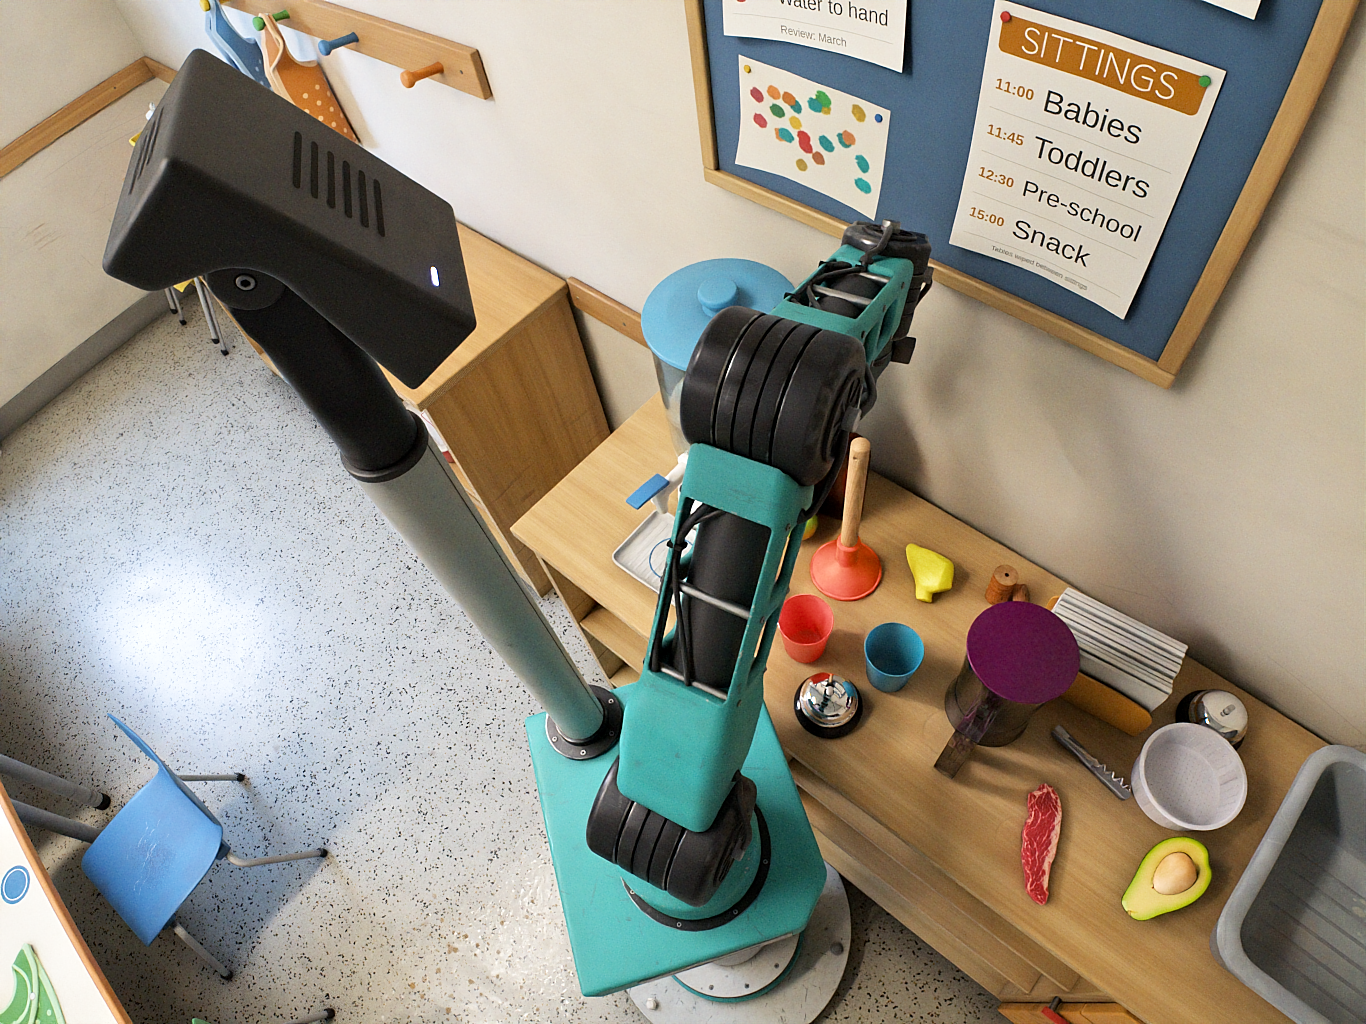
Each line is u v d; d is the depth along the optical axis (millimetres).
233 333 2762
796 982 1484
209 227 280
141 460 2485
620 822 646
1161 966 837
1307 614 844
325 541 2224
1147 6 534
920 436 1118
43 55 2130
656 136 1041
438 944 1631
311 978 1614
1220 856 889
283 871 1744
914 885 1320
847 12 707
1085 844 919
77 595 2226
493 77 1191
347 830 1782
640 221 1209
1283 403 696
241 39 1612
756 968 1425
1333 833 873
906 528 1176
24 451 2589
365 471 453
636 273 1325
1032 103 652
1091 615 951
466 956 1613
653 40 917
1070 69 608
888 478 1248
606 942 794
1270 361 677
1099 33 572
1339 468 697
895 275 606
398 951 1630
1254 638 931
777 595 565
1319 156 532
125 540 2315
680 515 536
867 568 1120
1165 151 603
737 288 891
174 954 1661
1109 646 929
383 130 1586
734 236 1083
